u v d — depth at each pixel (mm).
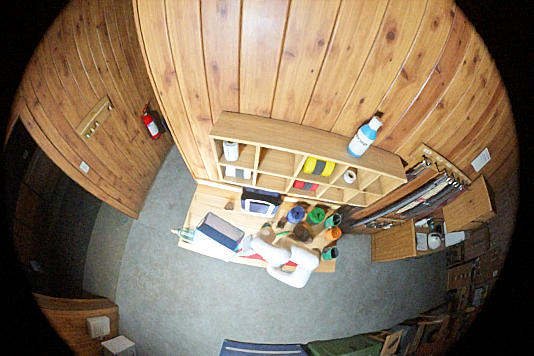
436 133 410
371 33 245
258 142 537
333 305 1463
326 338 1190
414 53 222
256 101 555
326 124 583
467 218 478
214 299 1444
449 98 252
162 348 877
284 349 1021
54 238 1041
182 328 1150
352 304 1450
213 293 1483
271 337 1225
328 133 601
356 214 1345
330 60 365
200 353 975
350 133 590
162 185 2117
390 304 1358
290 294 1553
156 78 483
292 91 493
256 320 1350
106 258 1374
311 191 837
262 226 1108
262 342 1178
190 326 1191
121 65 939
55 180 1552
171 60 417
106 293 1076
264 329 1287
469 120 235
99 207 1738
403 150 571
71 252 1136
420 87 303
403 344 597
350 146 546
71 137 635
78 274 998
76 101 579
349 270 1720
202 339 1112
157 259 1581
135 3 173
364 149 507
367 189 688
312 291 1577
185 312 1287
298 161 634
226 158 690
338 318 1352
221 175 785
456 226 597
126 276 1342
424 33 142
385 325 1153
